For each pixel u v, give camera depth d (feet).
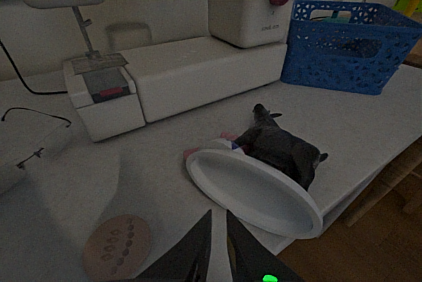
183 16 1.837
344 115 1.071
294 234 0.537
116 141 0.913
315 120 1.036
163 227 0.617
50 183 0.739
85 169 0.789
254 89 1.289
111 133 0.888
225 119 1.042
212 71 0.993
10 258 0.552
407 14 2.042
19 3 1.263
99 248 0.554
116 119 0.863
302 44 1.163
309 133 0.957
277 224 0.584
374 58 1.101
